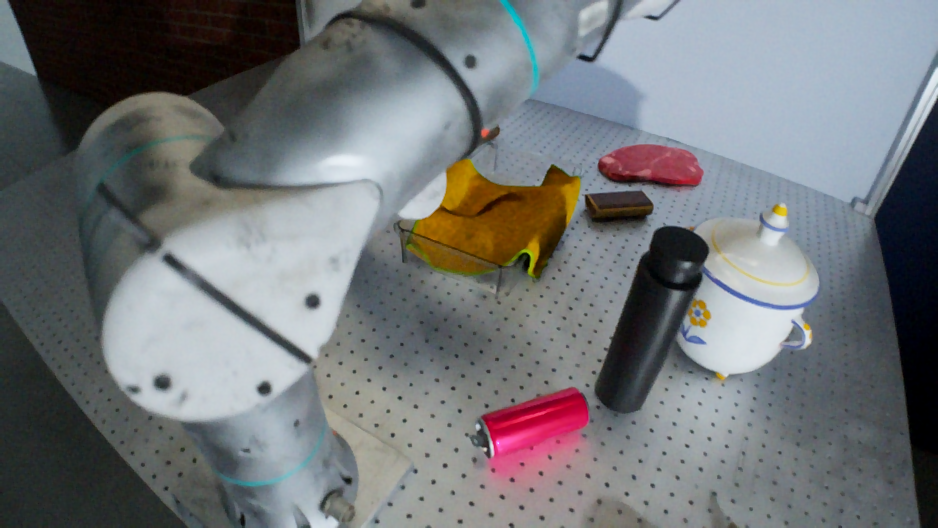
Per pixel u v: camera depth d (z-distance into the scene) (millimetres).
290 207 208
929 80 826
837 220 1021
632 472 564
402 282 807
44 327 677
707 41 1085
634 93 1256
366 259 847
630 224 960
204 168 211
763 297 550
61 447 1263
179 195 198
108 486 1197
